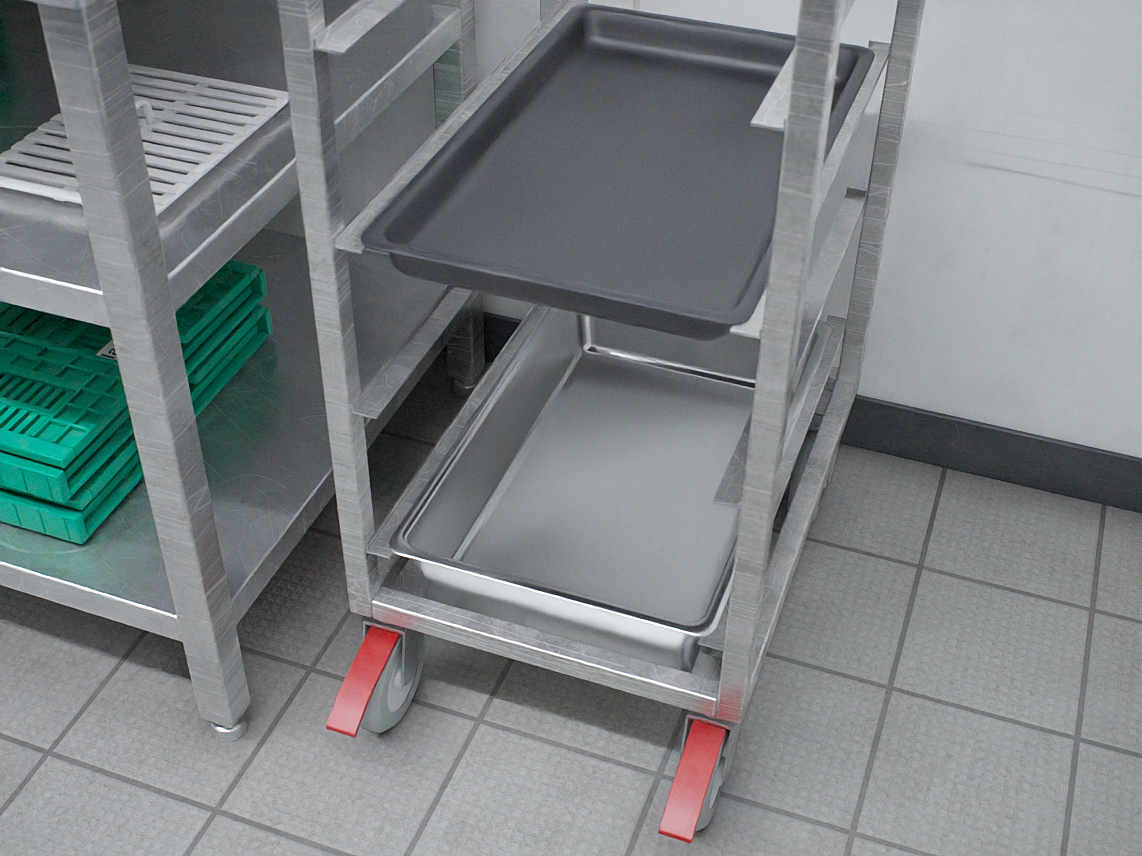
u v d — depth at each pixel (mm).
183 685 1544
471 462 1499
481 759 1471
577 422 1668
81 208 1242
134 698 1529
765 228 1242
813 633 1613
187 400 1227
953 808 1429
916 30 1407
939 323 1722
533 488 1577
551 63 1450
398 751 1478
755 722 1513
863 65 1415
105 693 1533
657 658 1346
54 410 1445
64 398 1459
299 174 1111
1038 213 1593
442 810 1422
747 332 1059
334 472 1304
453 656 1581
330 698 1532
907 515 1768
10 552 1443
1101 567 1699
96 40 997
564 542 1510
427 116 1805
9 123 1366
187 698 1530
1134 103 1482
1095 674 1568
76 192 1236
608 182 1302
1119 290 1613
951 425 1795
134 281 1116
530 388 1631
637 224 1245
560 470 1601
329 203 1122
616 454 1623
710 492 1574
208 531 1315
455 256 1131
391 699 1462
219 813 1416
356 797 1433
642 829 1407
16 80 1439
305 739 1489
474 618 1383
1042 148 1547
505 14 1680
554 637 1365
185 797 1430
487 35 1705
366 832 1401
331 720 1389
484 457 1531
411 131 1827
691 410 1687
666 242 1222
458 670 1565
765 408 1087
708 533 1523
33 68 1461
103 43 1005
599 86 1455
